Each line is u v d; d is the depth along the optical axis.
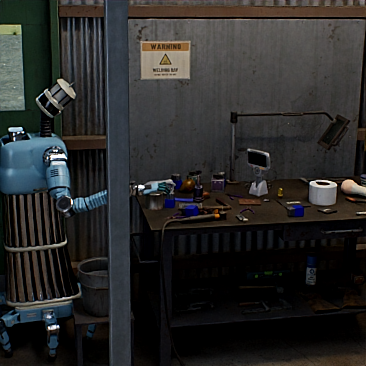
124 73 2.036
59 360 4.299
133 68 4.514
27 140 4.098
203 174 4.784
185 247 5.020
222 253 5.062
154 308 4.383
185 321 4.231
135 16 4.448
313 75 4.751
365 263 5.325
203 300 4.497
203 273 5.108
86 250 4.903
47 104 4.107
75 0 4.453
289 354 4.405
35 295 4.348
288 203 4.294
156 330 4.666
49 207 4.242
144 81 4.548
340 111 4.853
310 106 4.803
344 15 4.700
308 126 4.838
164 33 4.495
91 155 4.724
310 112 4.675
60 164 3.994
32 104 4.544
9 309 4.868
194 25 4.517
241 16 4.573
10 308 4.866
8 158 4.050
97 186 4.801
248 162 4.479
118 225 2.150
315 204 4.312
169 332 3.979
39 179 4.121
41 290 4.329
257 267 5.178
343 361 4.337
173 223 3.962
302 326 4.747
